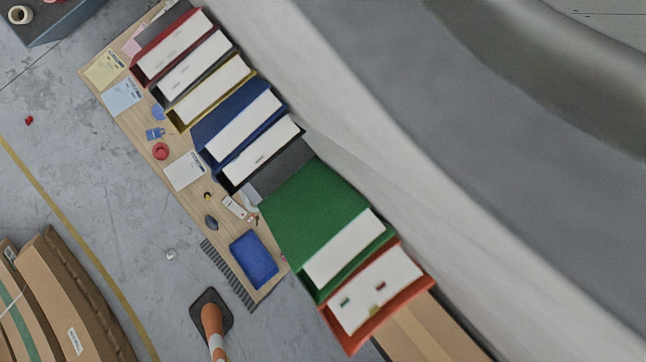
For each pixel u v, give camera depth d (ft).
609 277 1.273
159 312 9.234
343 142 2.442
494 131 1.287
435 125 1.287
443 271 2.858
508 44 6.655
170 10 4.275
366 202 3.194
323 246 3.135
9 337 8.242
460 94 1.292
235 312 9.232
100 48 9.544
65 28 8.121
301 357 9.205
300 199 3.747
